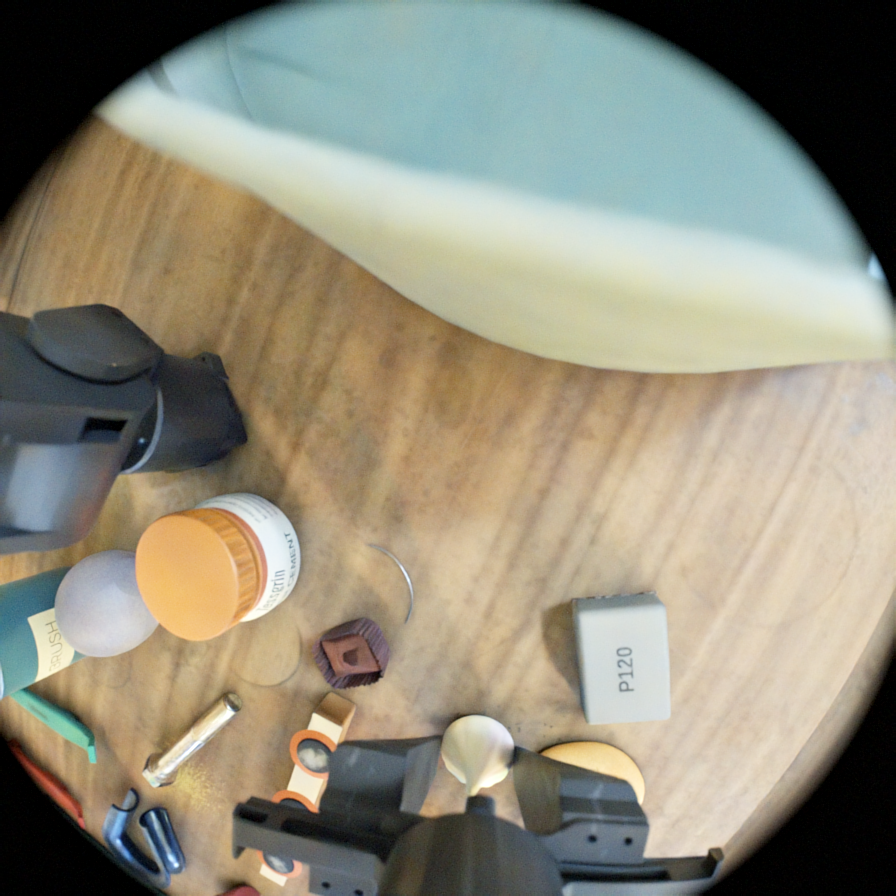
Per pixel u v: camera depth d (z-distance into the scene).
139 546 0.197
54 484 0.126
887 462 0.169
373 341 0.218
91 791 0.307
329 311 0.221
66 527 0.140
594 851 0.125
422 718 0.231
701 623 0.195
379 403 0.220
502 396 0.206
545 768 0.161
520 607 0.213
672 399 0.190
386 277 0.142
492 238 0.054
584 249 0.051
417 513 0.221
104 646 0.214
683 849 0.205
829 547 0.179
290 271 0.224
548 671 0.213
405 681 0.231
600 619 0.188
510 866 0.101
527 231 0.052
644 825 0.125
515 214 0.052
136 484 0.259
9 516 0.122
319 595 0.237
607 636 0.188
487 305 0.108
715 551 0.191
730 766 0.197
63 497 0.131
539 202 0.052
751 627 0.190
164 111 0.062
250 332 0.232
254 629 0.249
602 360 0.157
